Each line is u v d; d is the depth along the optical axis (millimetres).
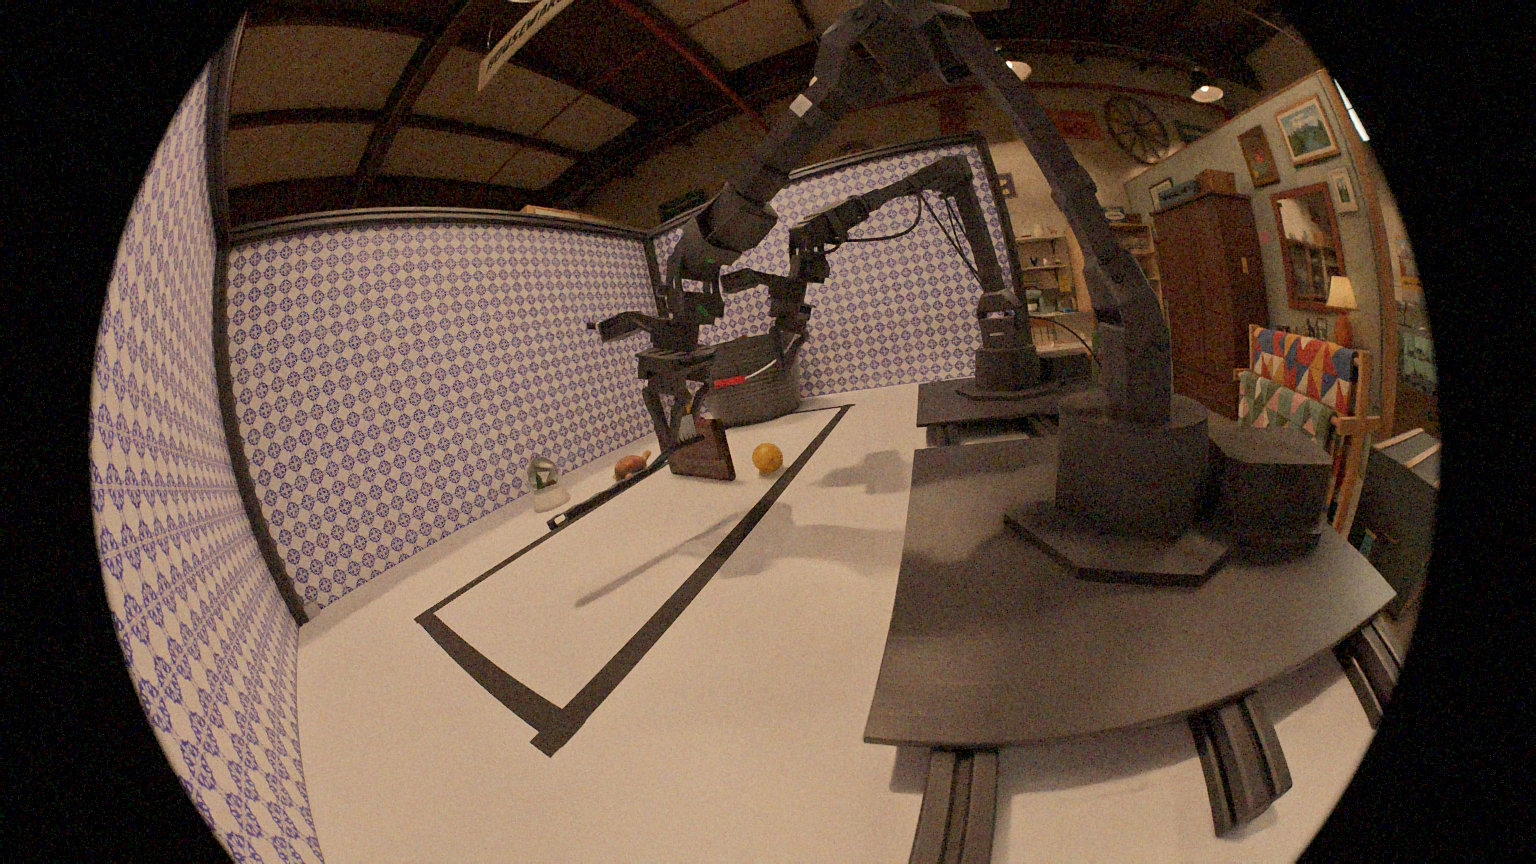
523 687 221
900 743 122
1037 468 299
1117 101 2193
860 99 237
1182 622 102
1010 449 379
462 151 2843
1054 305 3716
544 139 3475
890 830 102
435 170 2888
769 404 996
